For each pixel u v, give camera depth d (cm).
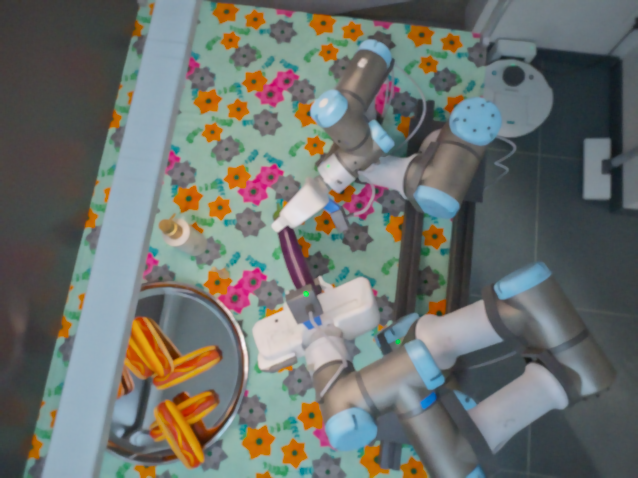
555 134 183.0
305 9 183.1
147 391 95.0
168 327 97.6
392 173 86.1
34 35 78.0
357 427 52.9
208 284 99.4
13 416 86.1
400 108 107.3
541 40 179.3
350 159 80.2
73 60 89.7
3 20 70.7
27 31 76.2
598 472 157.8
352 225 101.8
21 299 83.9
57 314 96.0
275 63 110.0
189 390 94.9
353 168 80.7
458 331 65.9
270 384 95.1
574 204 177.1
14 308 82.3
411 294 94.6
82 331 33.7
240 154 105.4
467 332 64.8
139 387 95.1
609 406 162.1
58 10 83.3
